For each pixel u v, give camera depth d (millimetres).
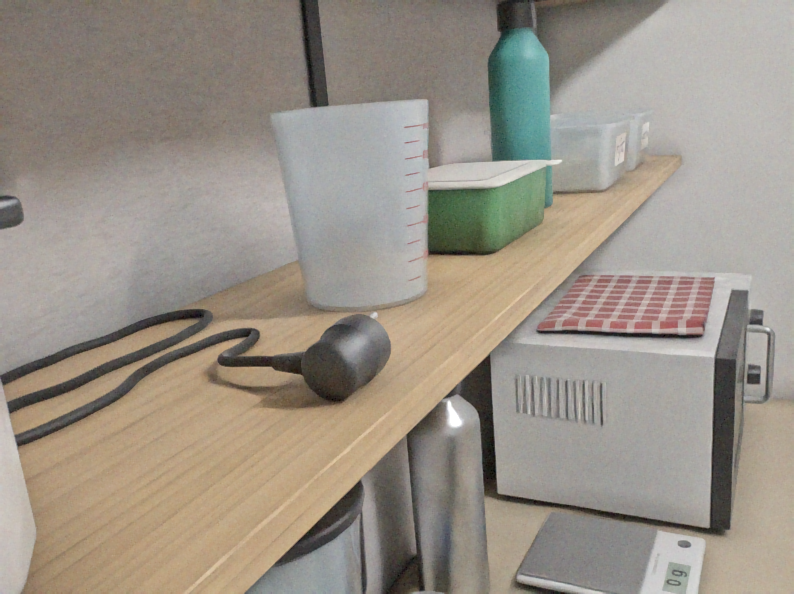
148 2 571
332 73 805
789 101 1293
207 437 367
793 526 1037
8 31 470
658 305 1171
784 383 1421
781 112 1303
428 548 910
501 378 1104
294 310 575
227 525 288
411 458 895
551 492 1119
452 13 1081
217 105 645
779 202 1342
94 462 350
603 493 1083
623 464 1057
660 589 904
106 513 304
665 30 1347
